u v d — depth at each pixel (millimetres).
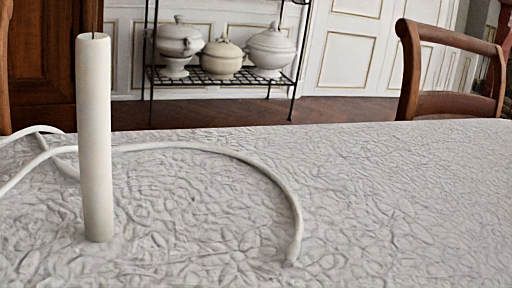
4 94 409
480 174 401
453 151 452
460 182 381
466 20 2798
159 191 331
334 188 357
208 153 395
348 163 401
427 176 389
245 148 411
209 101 2454
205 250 274
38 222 279
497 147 482
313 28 2477
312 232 299
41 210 291
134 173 351
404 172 393
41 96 1598
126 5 2097
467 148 465
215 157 389
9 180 306
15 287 220
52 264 244
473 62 2778
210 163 378
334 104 2631
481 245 279
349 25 2529
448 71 2995
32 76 1560
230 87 2515
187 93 2455
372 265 265
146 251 267
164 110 2271
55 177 332
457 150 456
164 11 2173
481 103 642
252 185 352
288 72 2568
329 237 294
